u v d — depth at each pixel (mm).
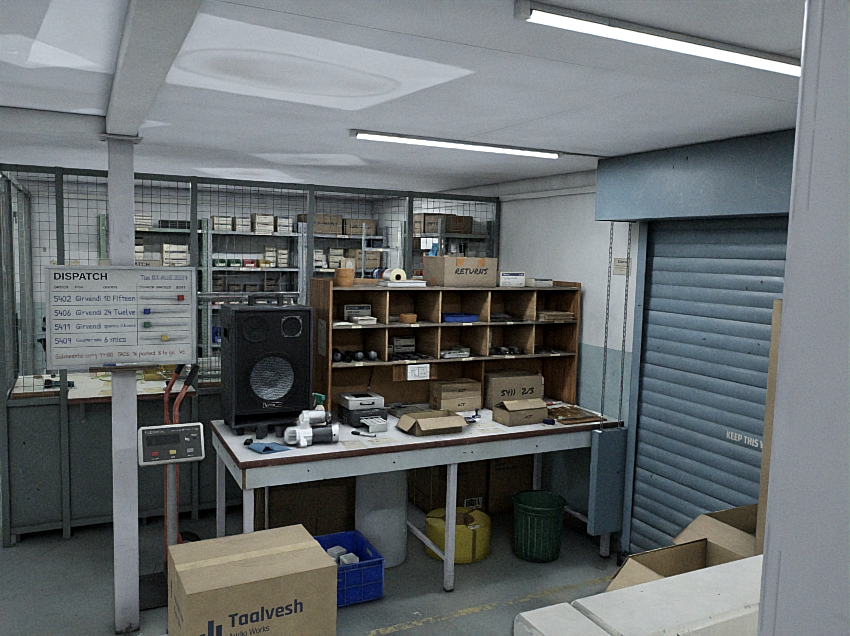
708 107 2447
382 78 2161
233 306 3518
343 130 3129
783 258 3132
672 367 3712
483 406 4289
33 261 6223
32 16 1655
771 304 3179
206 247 6428
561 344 4508
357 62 1983
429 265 4093
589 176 4347
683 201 3287
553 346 4585
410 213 4951
